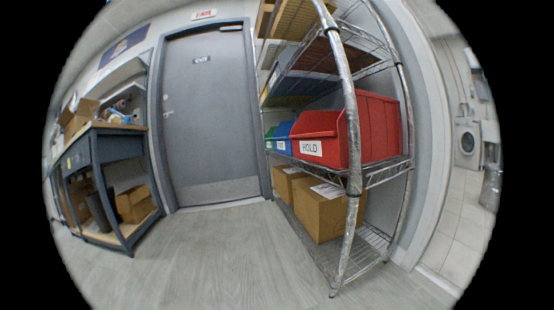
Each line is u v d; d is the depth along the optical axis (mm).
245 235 833
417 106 271
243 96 1248
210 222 1010
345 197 490
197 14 814
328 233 505
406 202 334
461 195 401
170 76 1024
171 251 632
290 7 362
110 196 594
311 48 319
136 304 174
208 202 1327
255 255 648
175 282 410
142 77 858
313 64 430
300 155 501
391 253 404
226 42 1091
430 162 260
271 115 1252
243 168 1359
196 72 1091
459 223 240
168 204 1136
